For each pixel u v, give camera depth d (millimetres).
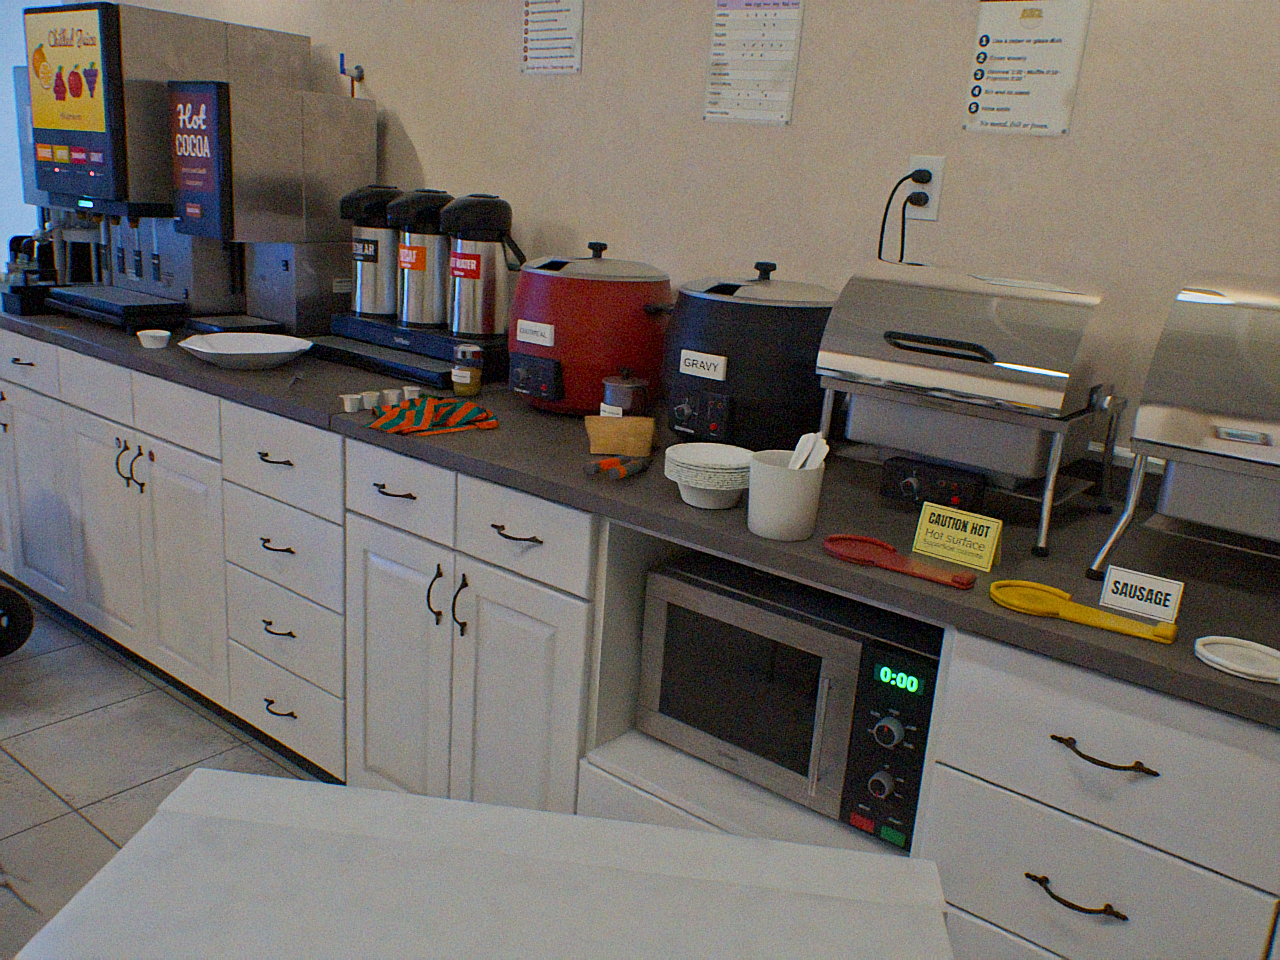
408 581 2024
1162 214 1729
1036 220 1852
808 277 2143
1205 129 1672
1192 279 1407
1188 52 1670
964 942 1411
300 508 2209
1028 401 1469
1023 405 1474
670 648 1796
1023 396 1473
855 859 849
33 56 2723
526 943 728
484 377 2421
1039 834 1321
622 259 2429
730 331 1819
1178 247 1723
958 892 1404
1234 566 1522
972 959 1408
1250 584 1450
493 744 1947
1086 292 1501
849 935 759
